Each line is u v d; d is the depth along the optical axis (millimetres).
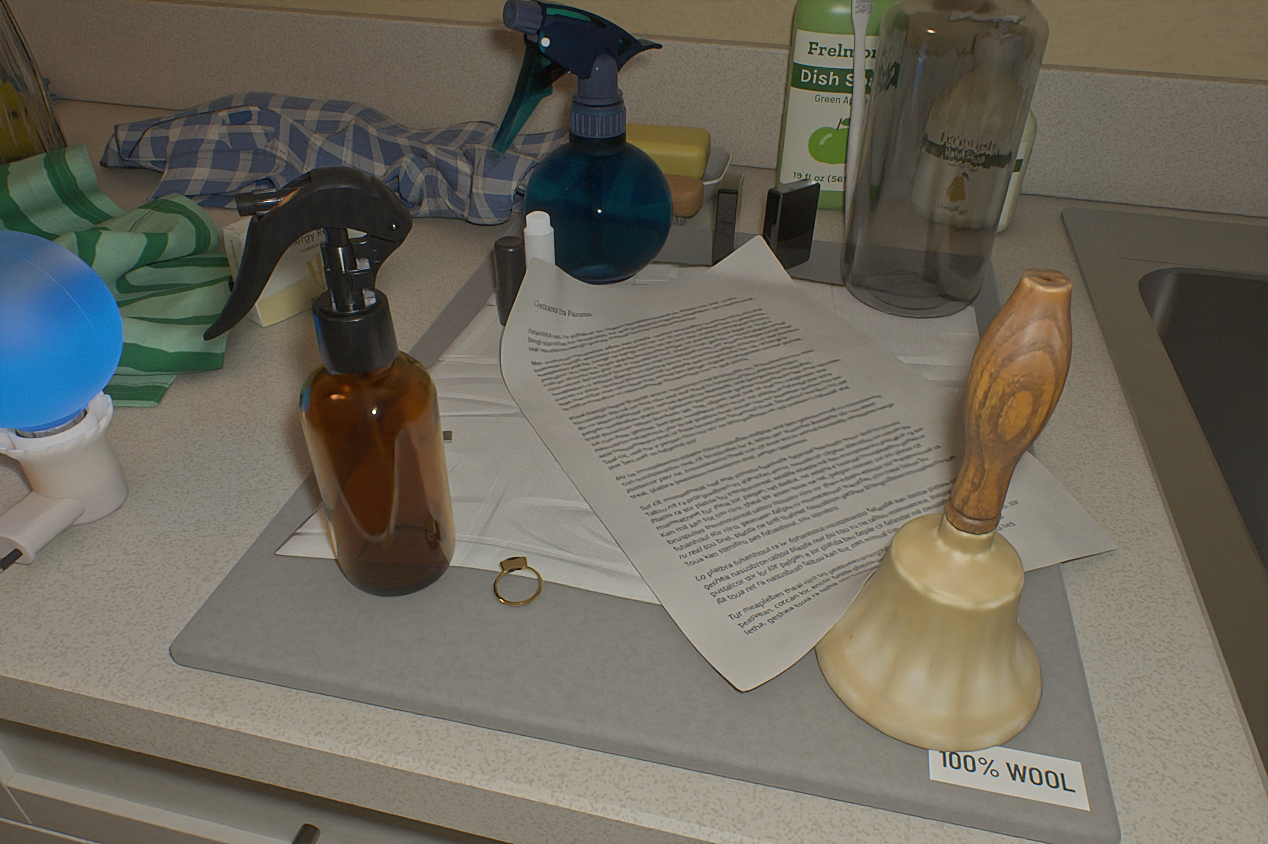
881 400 473
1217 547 402
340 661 333
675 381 485
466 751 317
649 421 455
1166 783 311
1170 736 327
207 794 437
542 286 496
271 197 272
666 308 550
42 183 623
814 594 355
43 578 381
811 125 675
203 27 830
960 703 303
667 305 553
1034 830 288
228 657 334
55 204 647
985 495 279
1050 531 396
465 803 318
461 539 384
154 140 716
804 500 408
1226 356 659
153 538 401
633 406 465
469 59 789
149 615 365
